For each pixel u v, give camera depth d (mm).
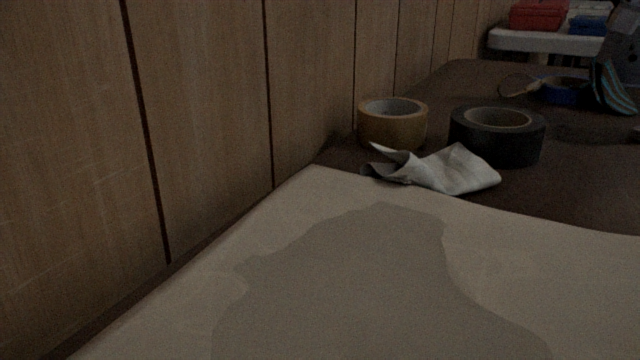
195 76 439
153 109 404
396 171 502
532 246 408
